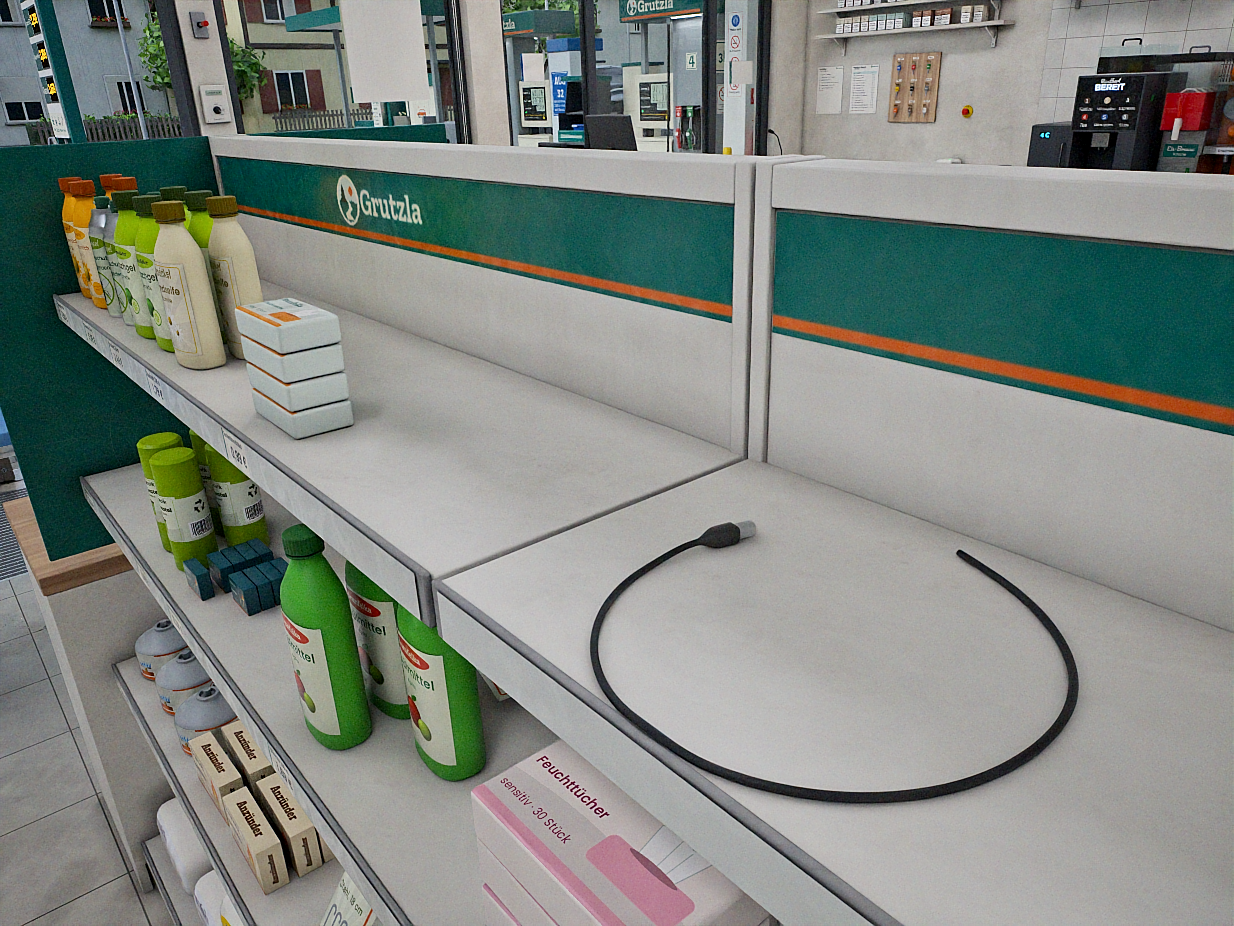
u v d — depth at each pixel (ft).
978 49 17.176
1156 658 1.436
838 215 1.876
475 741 2.585
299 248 4.257
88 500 4.779
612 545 1.854
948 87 17.833
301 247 4.234
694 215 2.192
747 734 1.300
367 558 1.955
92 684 5.238
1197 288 1.398
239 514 3.860
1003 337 1.666
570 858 1.673
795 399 2.107
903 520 1.916
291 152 3.980
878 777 1.211
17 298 4.458
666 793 1.261
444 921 2.169
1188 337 1.427
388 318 3.709
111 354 3.683
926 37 17.897
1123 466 1.563
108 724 5.365
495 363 3.135
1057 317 1.578
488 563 1.800
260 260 4.730
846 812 1.155
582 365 2.734
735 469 2.201
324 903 3.642
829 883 1.045
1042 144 15.251
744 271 2.102
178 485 3.661
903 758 1.244
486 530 1.937
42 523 4.816
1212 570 1.498
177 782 4.308
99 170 4.530
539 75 16.243
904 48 18.316
